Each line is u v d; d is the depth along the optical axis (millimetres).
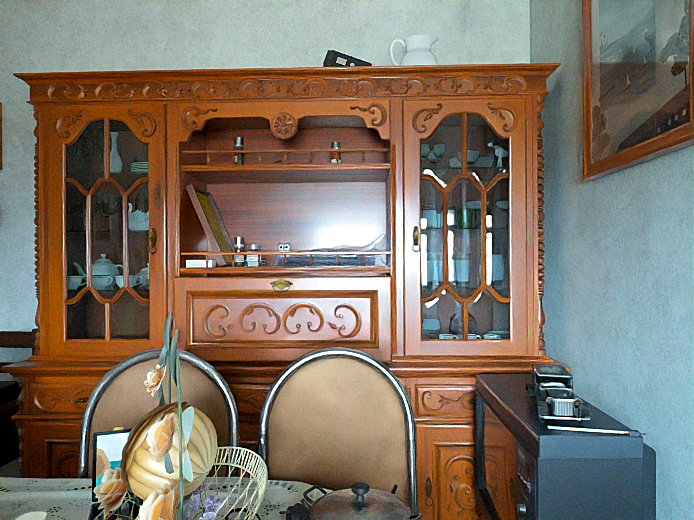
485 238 1983
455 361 1992
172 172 2043
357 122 2300
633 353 1492
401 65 1971
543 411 1235
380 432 1215
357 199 2383
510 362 1973
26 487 1094
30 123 2465
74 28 2458
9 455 2180
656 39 1324
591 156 1693
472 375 1908
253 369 1912
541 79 1993
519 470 1301
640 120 1403
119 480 827
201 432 767
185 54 2440
